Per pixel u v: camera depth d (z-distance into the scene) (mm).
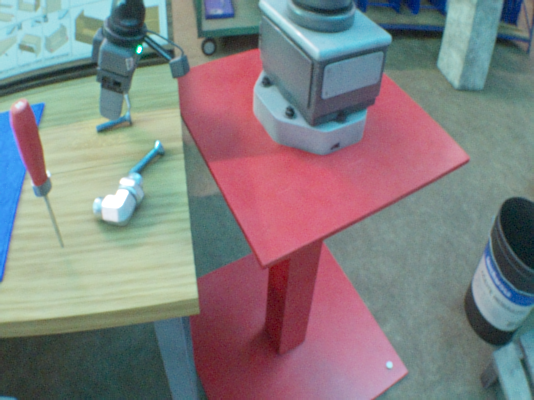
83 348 1299
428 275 1518
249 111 852
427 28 2673
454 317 1401
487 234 1649
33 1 758
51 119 725
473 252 1588
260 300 1429
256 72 948
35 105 747
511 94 2424
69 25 788
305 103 724
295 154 772
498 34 2784
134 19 571
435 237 1636
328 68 675
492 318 1261
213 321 1374
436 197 1780
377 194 714
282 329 1212
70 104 754
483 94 2374
